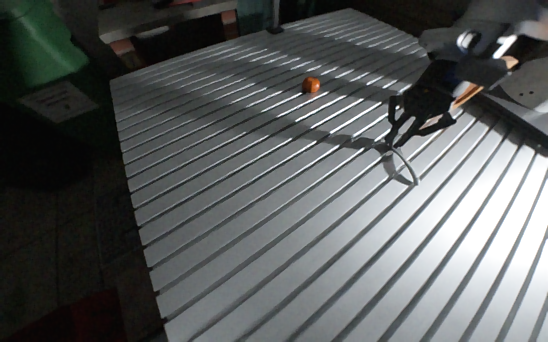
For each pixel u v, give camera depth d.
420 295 0.230
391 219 0.283
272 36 0.627
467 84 0.234
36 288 0.867
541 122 0.361
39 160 0.942
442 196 0.303
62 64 0.692
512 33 0.183
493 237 0.266
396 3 1.414
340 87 0.476
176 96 0.447
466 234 0.269
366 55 0.561
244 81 0.478
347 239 0.267
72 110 0.854
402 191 0.309
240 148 0.358
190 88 0.463
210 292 0.232
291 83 0.473
